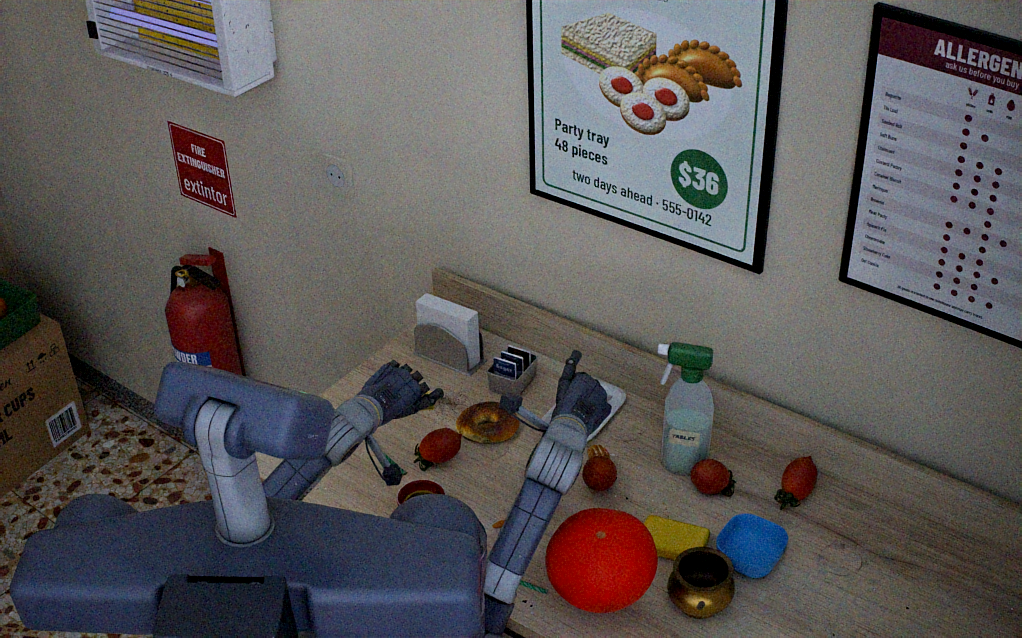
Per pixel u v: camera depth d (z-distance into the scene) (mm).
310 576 1328
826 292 1869
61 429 3493
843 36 1629
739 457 2046
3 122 3299
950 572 1808
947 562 1825
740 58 1738
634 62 1862
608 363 2196
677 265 2036
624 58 1870
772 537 1865
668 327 2120
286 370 2978
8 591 3076
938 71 1548
